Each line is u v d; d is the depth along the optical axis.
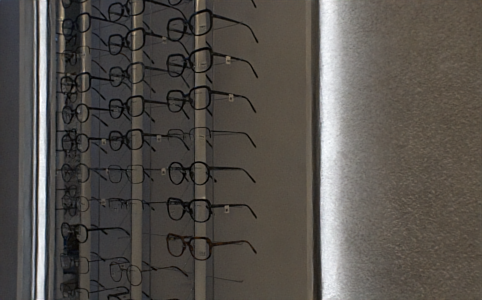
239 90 1.340
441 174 1.103
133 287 1.367
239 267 1.328
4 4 2.155
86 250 1.524
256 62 1.306
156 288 1.529
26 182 2.097
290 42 1.241
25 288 2.088
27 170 2.101
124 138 1.365
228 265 1.352
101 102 1.720
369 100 1.210
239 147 1.336
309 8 1.225
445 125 1.100
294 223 1.224
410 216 1.143
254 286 1.296
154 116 1.550
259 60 1.300
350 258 1.233
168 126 1.510
